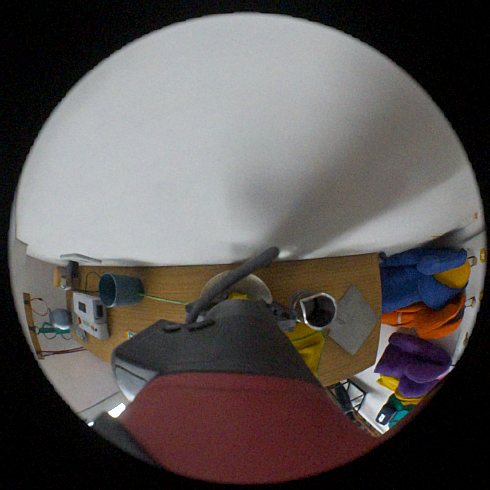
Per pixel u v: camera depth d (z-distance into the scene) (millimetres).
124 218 85
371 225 123
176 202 78
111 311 279
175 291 297
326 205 89
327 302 230
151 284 300
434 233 145
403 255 357
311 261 308
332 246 211
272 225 123
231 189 72
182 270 308
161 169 51
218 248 187
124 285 231
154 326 68
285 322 156
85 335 232
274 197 81
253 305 117
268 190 75
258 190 74
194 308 84
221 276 265
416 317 229
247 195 79
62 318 190
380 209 88
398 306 340
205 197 77
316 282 297
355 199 79
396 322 360
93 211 64
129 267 310
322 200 83
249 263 73
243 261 296
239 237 149
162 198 72
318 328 194
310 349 240
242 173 61
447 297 114
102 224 85
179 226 112
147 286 299
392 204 77
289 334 262
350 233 149
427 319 165
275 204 89
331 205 89
